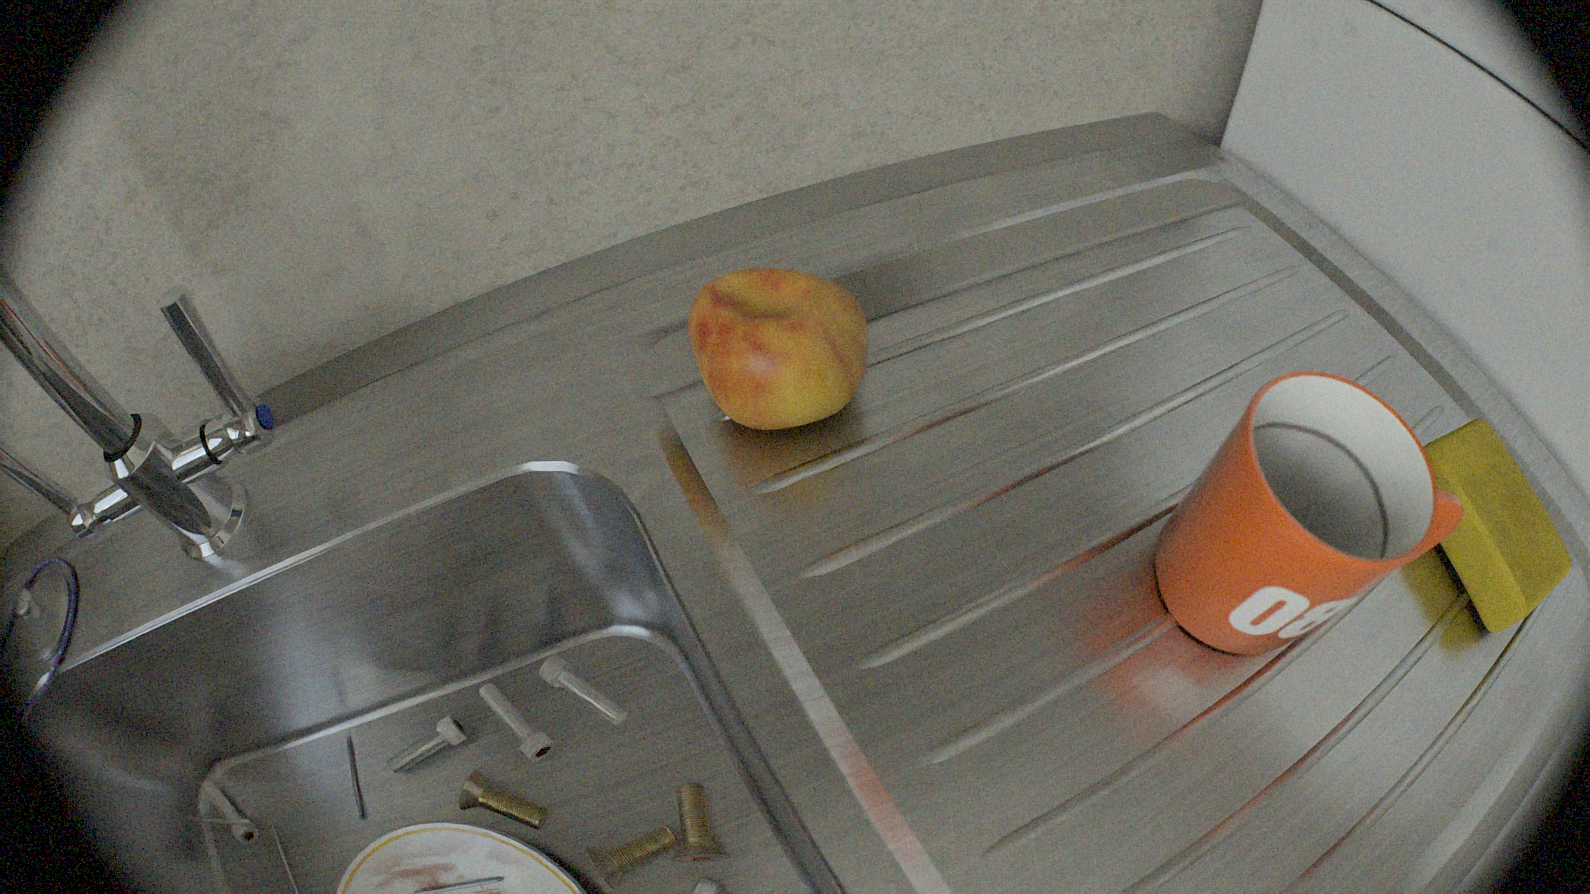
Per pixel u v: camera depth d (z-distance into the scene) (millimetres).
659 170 382
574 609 419
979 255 391
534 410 333
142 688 286
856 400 337
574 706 414
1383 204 387
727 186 412
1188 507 247
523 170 342
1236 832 210
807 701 251
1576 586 243
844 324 295
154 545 290
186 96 209
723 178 406
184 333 215
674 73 335
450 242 354
